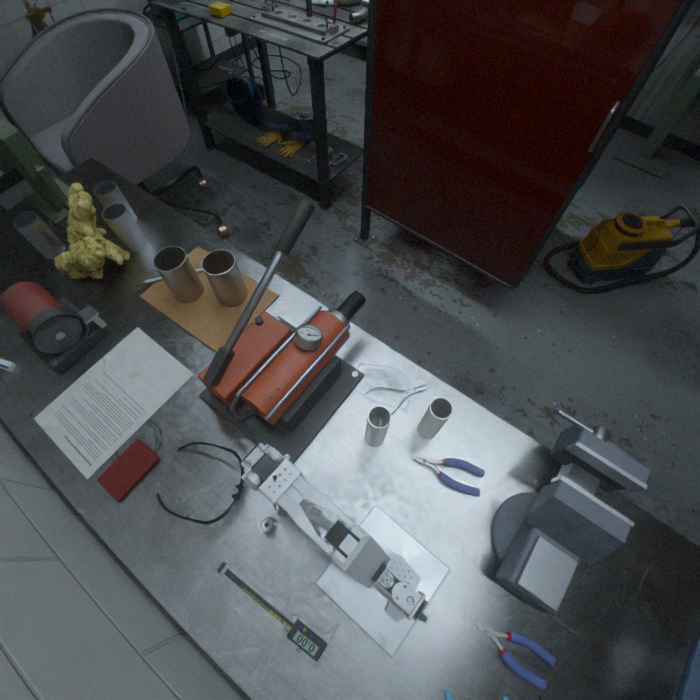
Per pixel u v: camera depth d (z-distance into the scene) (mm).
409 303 2038
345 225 2315
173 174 2551
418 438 781
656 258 1968
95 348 877
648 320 1999
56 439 771
